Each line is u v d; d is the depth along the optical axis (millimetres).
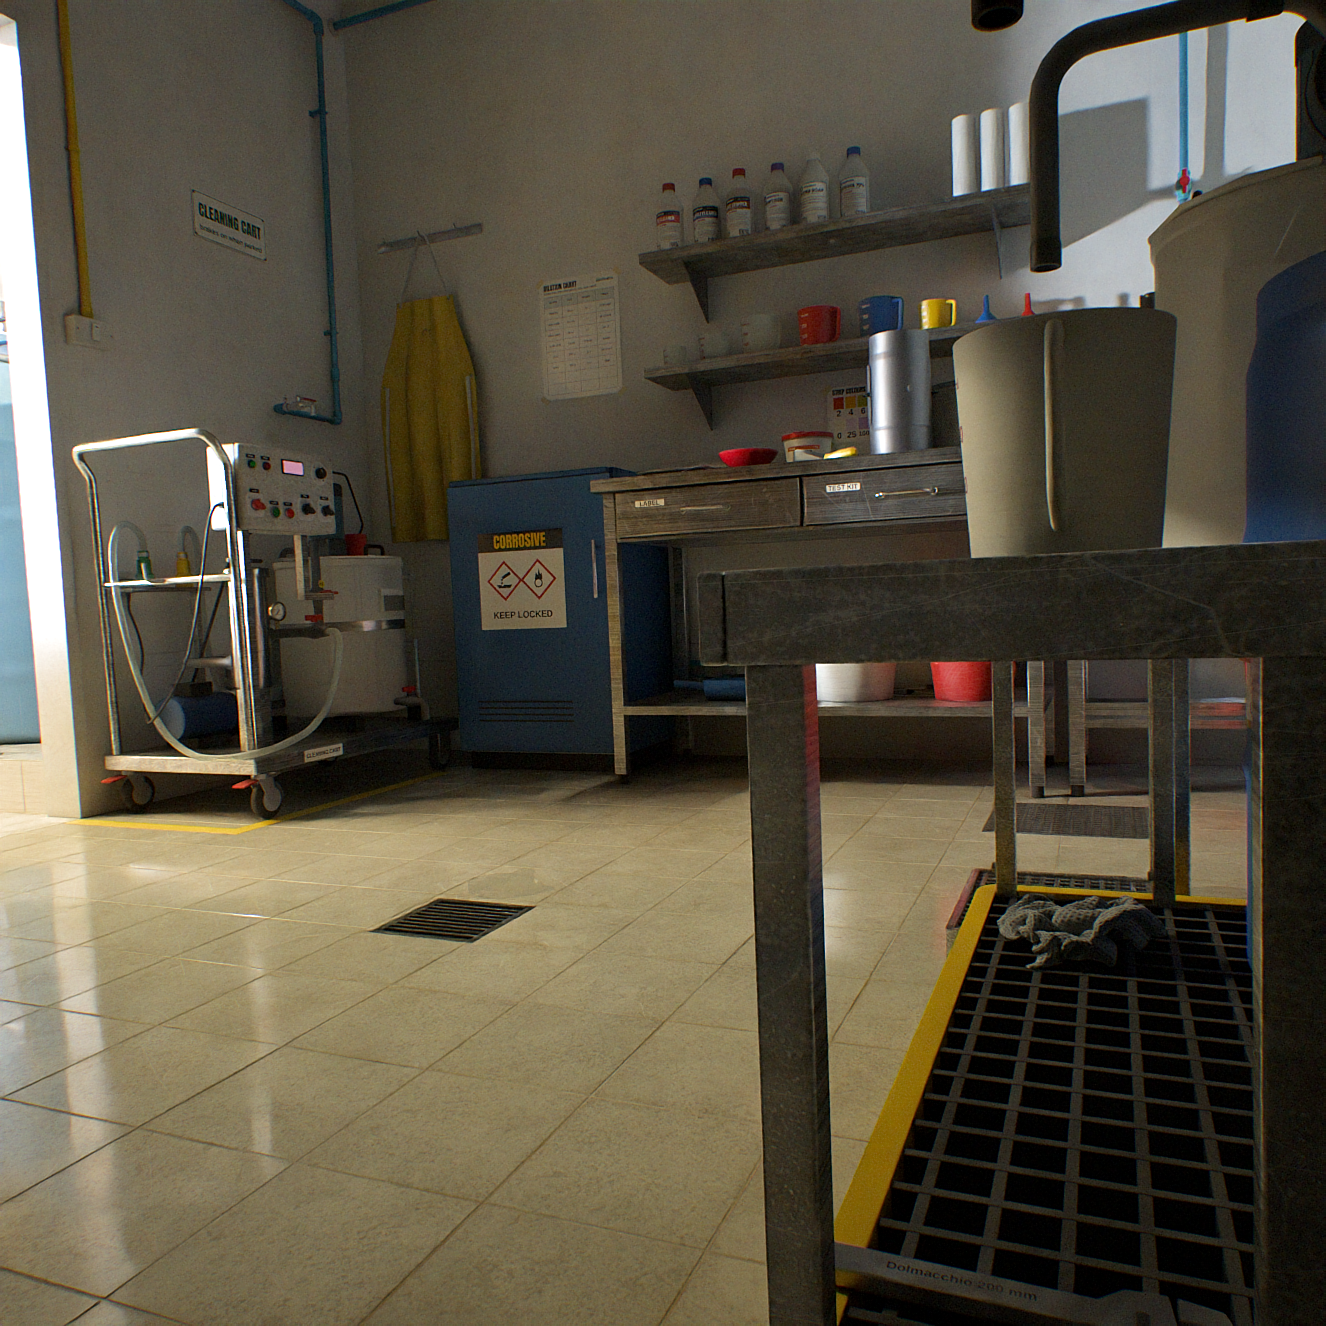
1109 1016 877
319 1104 1108
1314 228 1190
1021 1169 643
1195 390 1314
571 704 3198
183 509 3137
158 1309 788
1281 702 317
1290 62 2713
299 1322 767
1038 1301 506
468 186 3673
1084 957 977
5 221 2738
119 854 2353
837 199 3185
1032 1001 903
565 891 1895
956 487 2553
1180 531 1356
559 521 3164
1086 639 328
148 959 1609
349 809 2781
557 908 1790
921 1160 662
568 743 3213
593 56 3454
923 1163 662
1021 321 690
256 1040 1283
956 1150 694
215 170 3265
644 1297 779
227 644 3288
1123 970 982
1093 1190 623
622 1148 993
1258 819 325
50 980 1532
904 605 349
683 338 3411
